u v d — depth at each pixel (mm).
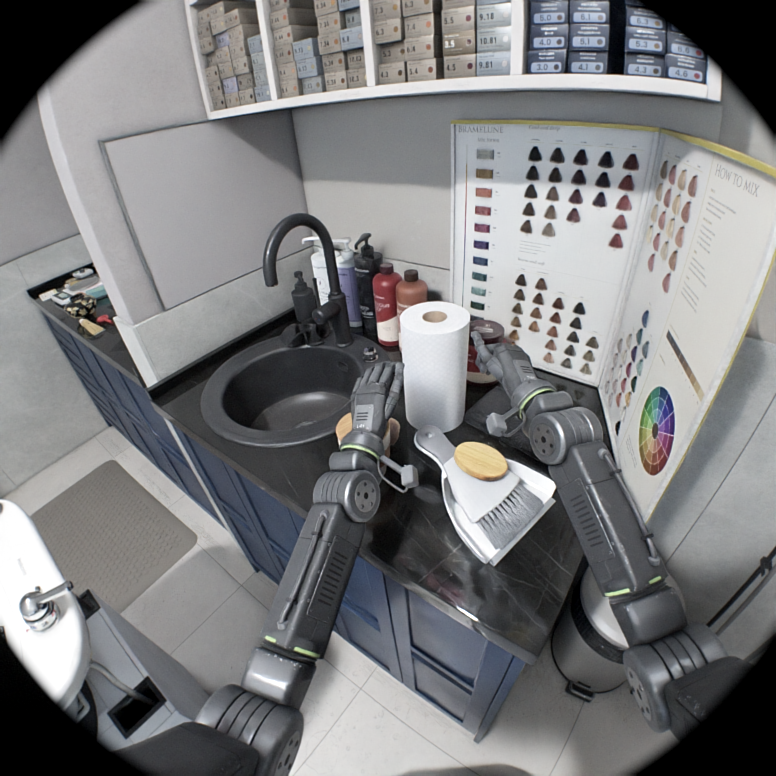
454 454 666
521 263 839
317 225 875
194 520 1735
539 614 507
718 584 979
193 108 827
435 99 787
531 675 1164
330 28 591
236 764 263
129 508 1792
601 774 902
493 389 859
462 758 1000
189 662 1251
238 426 853
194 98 819
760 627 944
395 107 847
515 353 587
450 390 736
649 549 403
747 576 907
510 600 527
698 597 1045
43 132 1547
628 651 365
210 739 280
